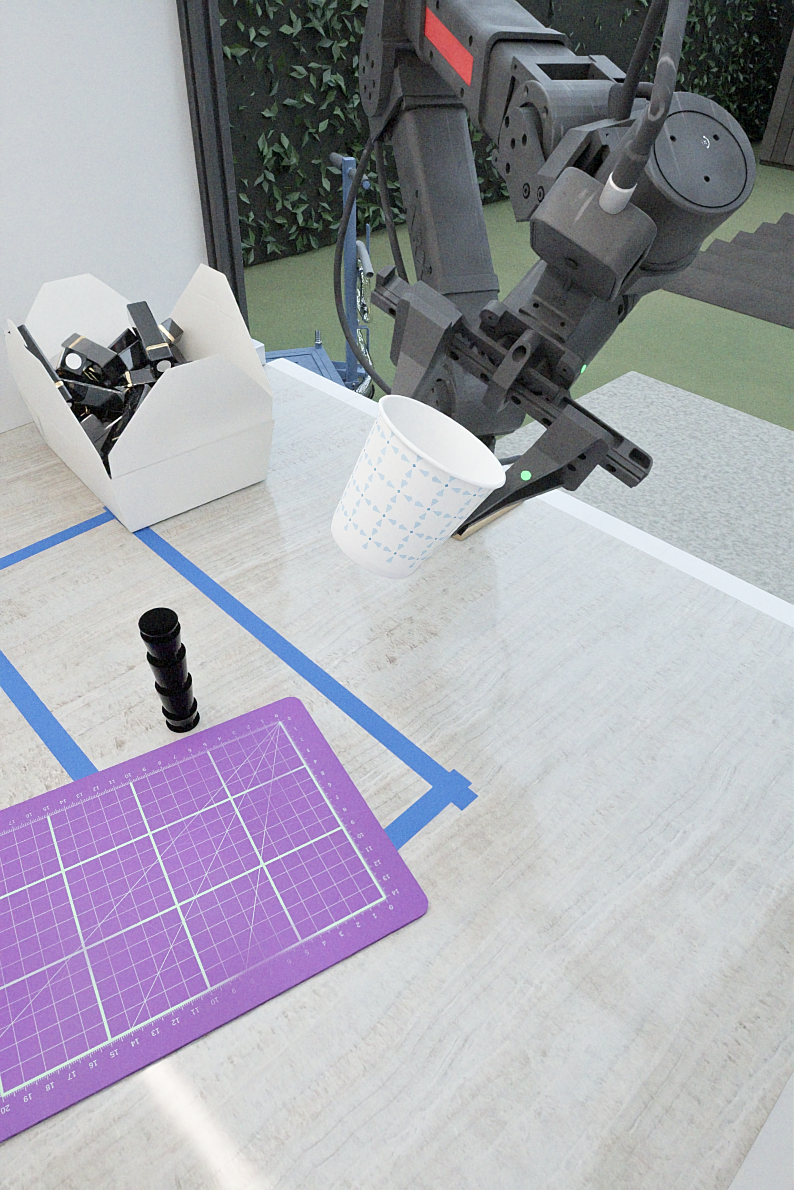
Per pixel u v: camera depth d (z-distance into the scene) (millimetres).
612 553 644
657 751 485
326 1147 320
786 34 6167
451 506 325
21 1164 312
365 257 2117
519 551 645
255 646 554
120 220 774
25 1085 333
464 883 415
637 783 466
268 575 617
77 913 395
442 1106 332
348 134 3792
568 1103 333
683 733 496
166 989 367
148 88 728
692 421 2569
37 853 422
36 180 698
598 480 2270
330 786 459
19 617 575
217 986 368
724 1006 365
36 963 375
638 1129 325
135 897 403
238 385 623
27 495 703
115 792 453
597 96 390
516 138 404
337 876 414
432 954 385
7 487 713
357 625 572
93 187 738
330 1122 327
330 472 738
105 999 362
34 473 733
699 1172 313
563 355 362
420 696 519
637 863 425
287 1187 308
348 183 2005
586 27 4516
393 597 597
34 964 374
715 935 393
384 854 425
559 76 415
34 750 480
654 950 387
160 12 701
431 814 448
